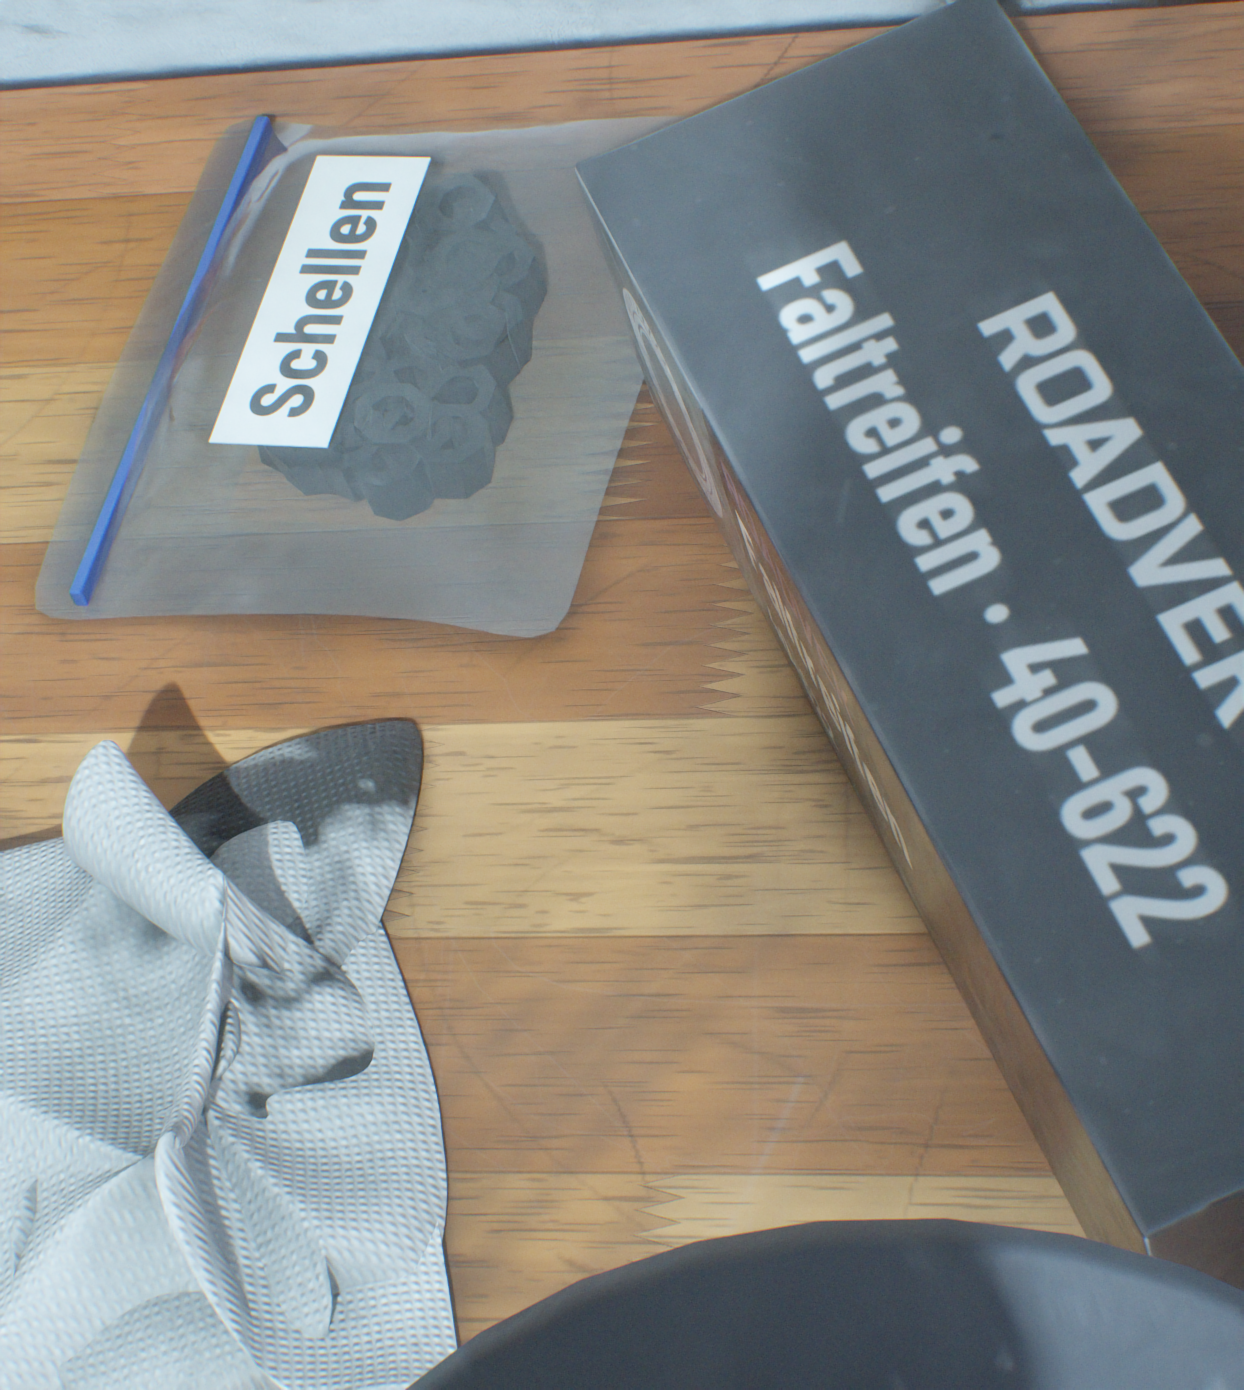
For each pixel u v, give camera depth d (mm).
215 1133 571
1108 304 575
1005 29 615
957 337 579
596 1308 66
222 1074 575
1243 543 543
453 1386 67
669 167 614
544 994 598
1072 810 522
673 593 640
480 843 618
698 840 609
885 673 544
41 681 661
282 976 590
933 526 558
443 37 864
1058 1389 65
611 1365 66
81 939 596
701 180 611
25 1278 562
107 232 725
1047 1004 505
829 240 597
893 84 614
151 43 878
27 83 899
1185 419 559
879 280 589
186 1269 565
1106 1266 65
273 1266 563
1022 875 518
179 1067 581
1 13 878
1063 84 690
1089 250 583
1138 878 513
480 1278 570
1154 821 518
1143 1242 484
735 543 620
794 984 588
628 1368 66
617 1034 590
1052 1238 66
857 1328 65
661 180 613
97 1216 561
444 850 619
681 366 588
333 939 602
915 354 578
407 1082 588
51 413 699
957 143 603
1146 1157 488
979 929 515
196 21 868
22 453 695
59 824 641
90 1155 567
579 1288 67
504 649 641
